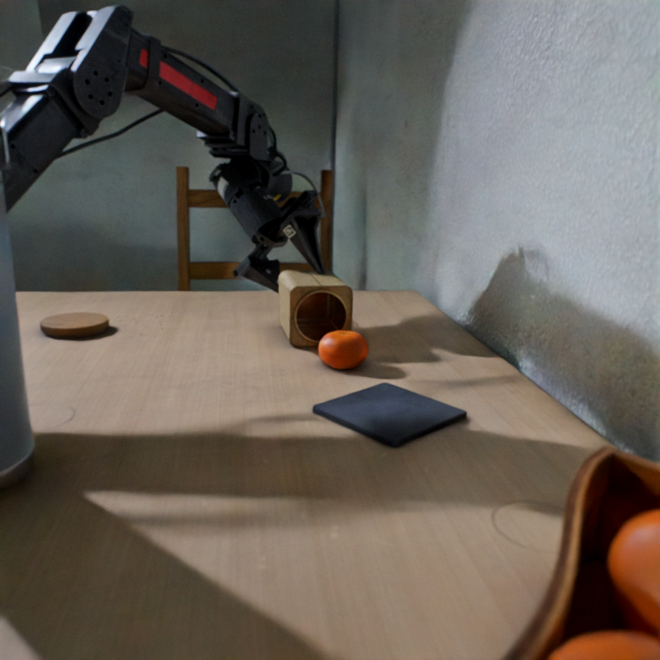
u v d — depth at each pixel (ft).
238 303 3.209
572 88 2.047
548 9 2.200
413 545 1.238
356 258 5.940
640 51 1.698
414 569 1.166
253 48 6.808
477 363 2.357
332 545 1.231
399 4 4.236
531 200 2.346
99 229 7.093
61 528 1.264
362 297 3.419
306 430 1.744
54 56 2.192
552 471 1.548
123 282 7.284
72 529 1.262
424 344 2.582
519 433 1.760
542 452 1.648
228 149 2.810
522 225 2.424
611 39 1.830
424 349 2.514
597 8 1.899
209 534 1.257
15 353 1.353
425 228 3.702
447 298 3.321
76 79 1.982
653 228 1.654
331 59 6.942
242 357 2.357
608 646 0.592
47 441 1.639
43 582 1.105
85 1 6.479
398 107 4.297
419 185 3.815
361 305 3.234
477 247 2.889
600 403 1.909
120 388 2.018
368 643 0.985
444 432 1.754
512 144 2.504
